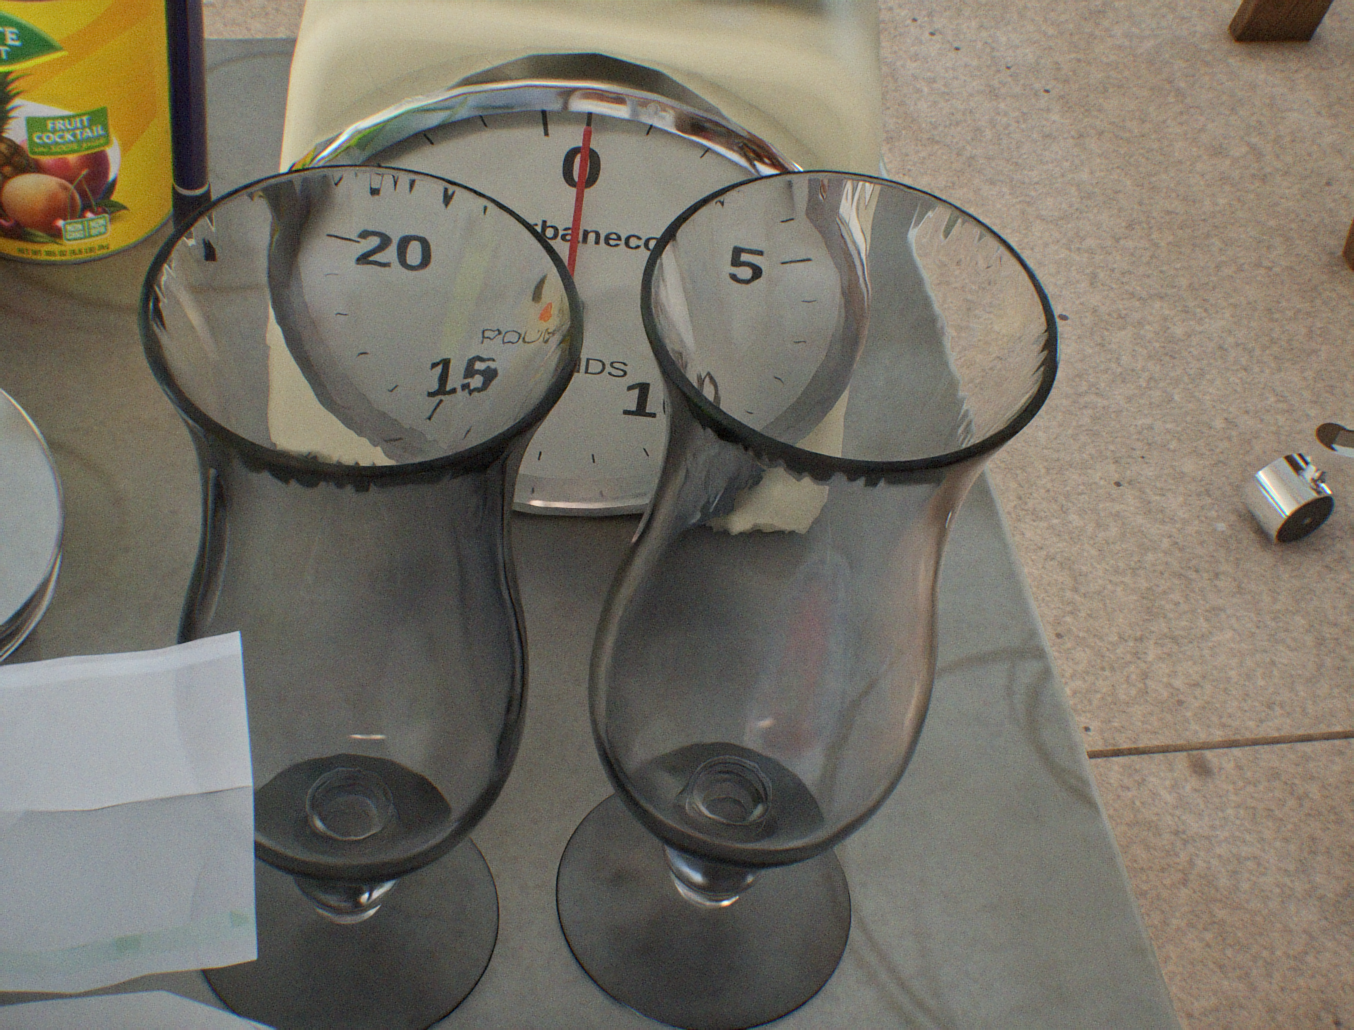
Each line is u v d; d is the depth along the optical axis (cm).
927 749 63.7
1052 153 223.0
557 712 63.0
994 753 63.9
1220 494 196.3
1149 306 210.5
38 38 65.0
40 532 51.9
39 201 69.5
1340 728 181.5
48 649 62.2
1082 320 208.2
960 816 62.4
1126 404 202.0
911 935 59.8
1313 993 165.5
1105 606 186.7
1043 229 215.6
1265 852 173.0
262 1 223.2
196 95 64.0
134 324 70.3
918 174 218.5
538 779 61.5
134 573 64.2
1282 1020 163.8
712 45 54.7
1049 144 223.8
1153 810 174.2
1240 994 164.7
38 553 51.7
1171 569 190.1
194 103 64.2
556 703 63.1
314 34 55.2
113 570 64.2
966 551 68.5
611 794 61.4
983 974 59.3
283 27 221.0
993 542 68.9
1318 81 235.6
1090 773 64.0
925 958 59.4
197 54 63.1
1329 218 221.7
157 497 66.1
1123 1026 58.8
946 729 64.2
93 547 64.7
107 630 62.9
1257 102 232.1
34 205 69.7
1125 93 230.4
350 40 54.7
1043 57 232.6
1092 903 61.1
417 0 54.3
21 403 67.7
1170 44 236.6
